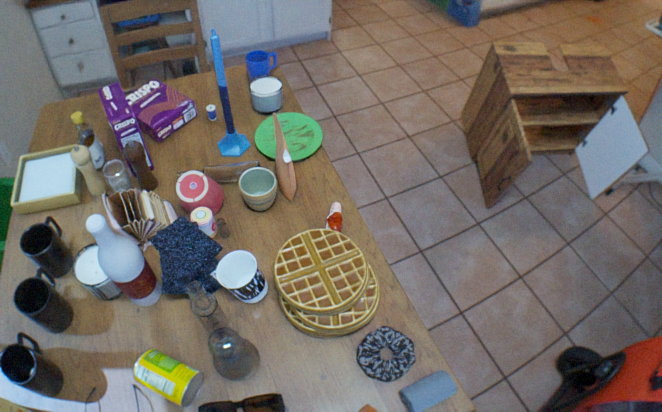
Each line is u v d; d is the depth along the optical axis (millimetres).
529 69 1583
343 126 2174
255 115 1176
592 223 1464
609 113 1544
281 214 862
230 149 1029
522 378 925
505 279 1303
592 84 1495
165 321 615
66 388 446
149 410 449
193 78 1343
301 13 2768
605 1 3684
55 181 870
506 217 1573
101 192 880
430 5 3556
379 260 750
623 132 1422
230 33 2640
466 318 1182
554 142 1839
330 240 691
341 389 512
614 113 1505
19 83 1707
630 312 1025
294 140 1071
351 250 669
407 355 542
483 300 1239
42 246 692
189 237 687
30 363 457
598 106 1644
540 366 949
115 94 926
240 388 510
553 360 956
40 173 887
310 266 640
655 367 451
